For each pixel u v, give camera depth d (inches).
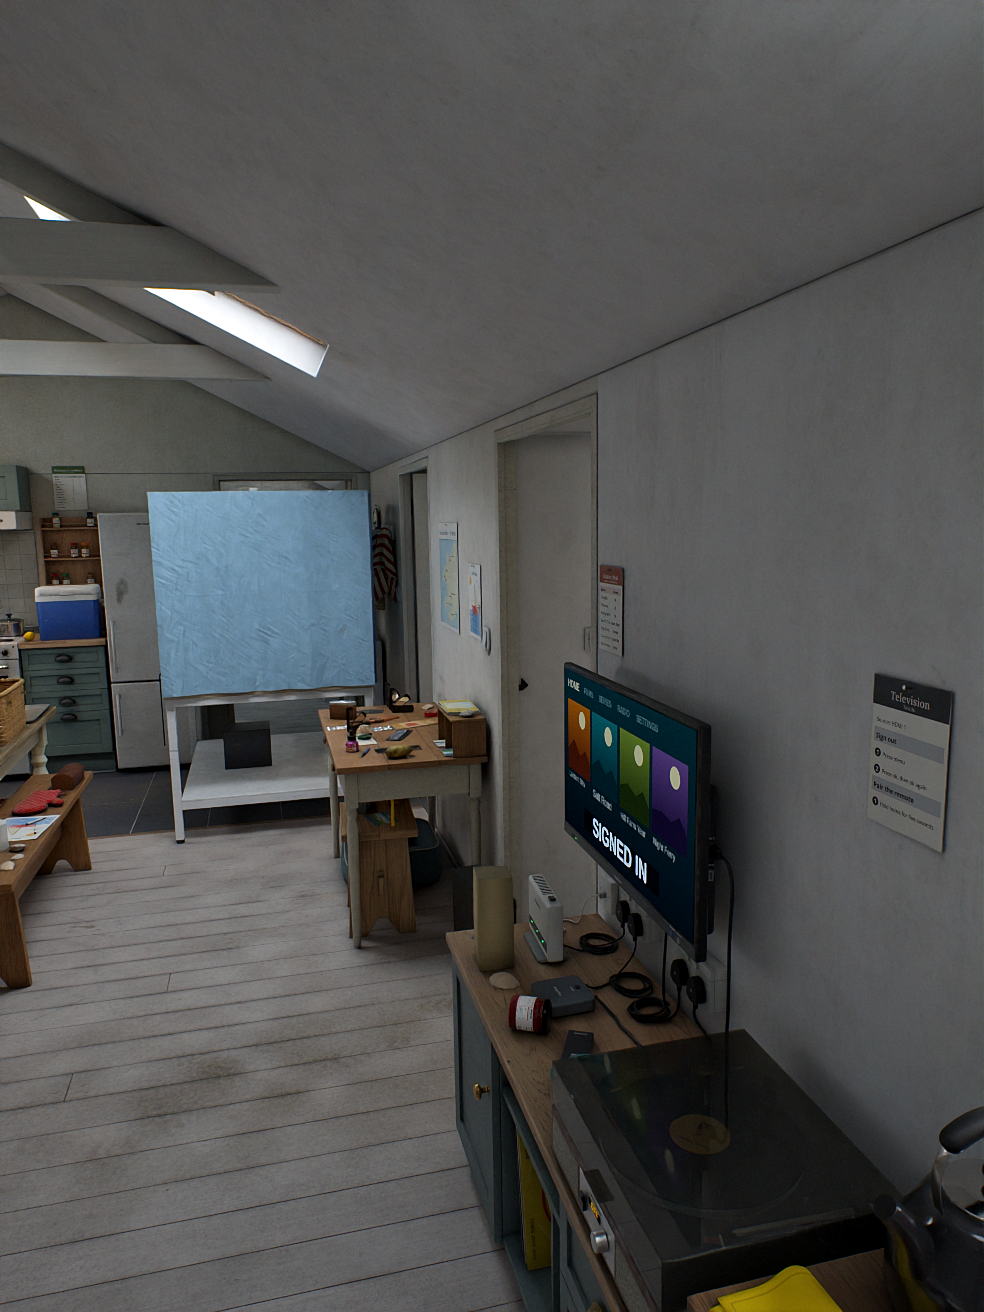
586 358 85.69
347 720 152.89
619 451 83.86
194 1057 112.09
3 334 239.44
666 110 44.89
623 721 74.38
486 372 105.99
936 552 45.26
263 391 203.91
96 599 234.59
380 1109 101.62
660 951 81.01
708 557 68.32
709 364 66.56
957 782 44.73
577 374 91.57
